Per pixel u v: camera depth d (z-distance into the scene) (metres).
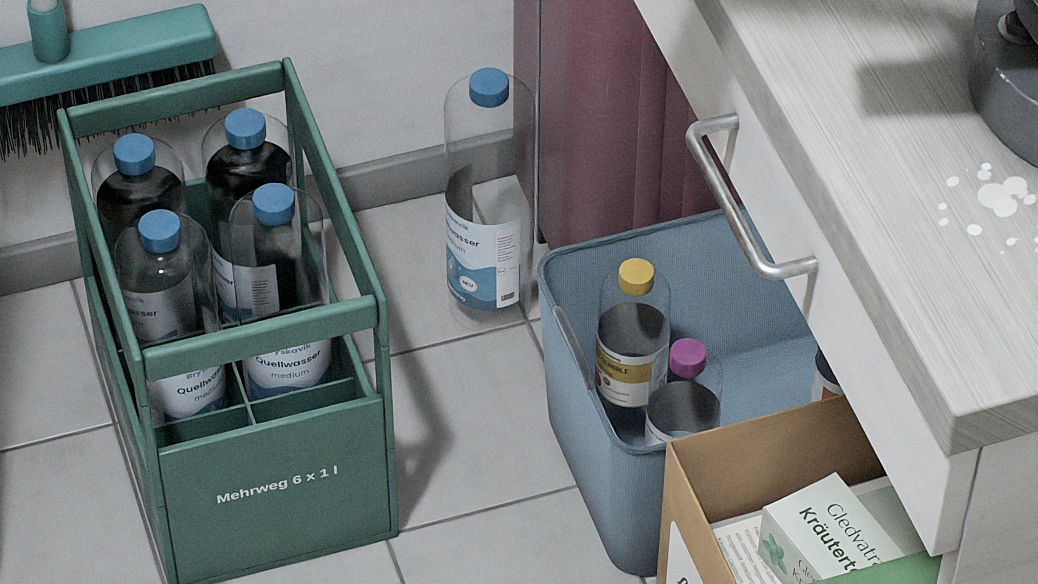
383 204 2.744
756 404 2.574
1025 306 1.488
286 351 2.412
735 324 2.582
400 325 2.643
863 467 2.362
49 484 2.511
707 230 2.479
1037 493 1.545
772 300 2.575
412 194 2.748
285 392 2.454
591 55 2.352
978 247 1.518
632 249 2.464
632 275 2.379
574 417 2.428
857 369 1.608
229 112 2.603
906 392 1.536
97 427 2.557
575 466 2.488
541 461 2.533
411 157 2.713
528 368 2.608
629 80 2.370
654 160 2.451
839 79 1.607
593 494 2.441
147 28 2.432
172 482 2.313
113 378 2.470
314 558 2.457
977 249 1.517
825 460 2.335
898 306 1.488
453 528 2.481
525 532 2.478
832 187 1.548
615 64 2.353
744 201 1.743
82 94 2.525
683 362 2.313
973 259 1.512
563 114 2.439
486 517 2.489
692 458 2.269
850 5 1.650
